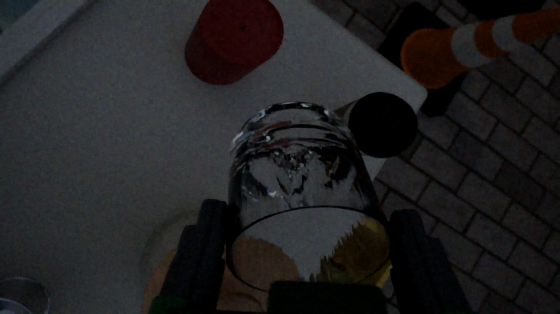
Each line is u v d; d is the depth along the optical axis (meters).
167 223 0.424
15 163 0.407
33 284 0.406
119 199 0.433
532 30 0.975
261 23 0.369
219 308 0.285
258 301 0.295
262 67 0.479
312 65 0.497
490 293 1.476
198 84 0.458
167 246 0.342
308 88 0.495
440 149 1.426
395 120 0.407
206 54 0.371
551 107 1.567
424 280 0.173
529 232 1.530
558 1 1.586
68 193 0.420
